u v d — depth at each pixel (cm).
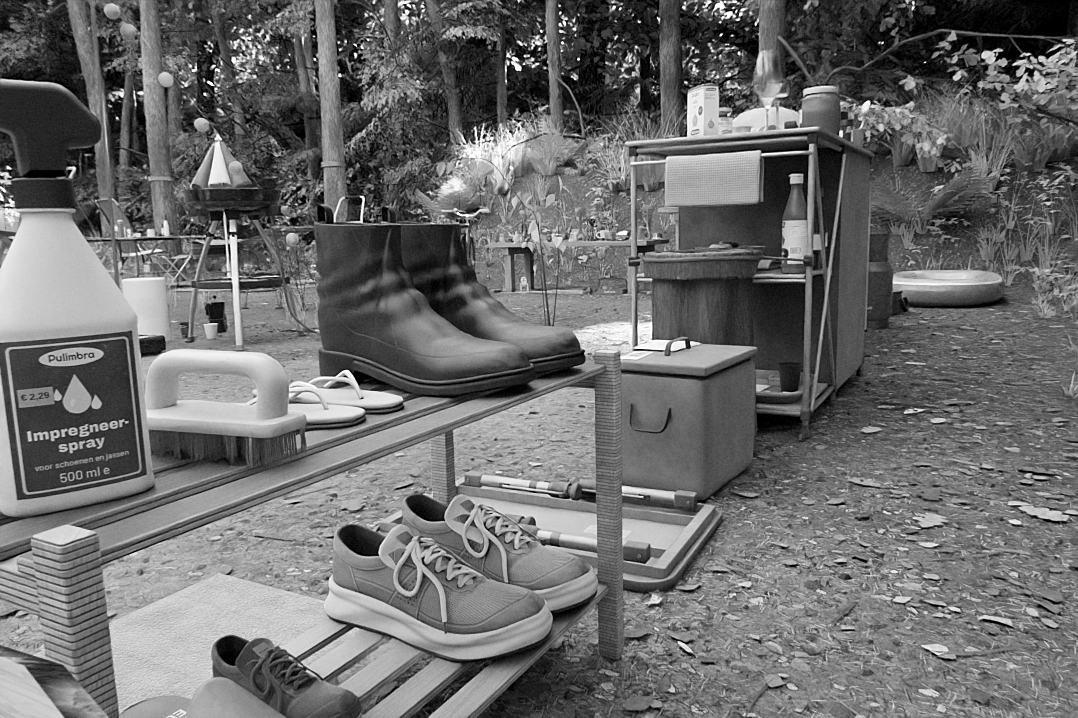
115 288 54.1
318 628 99.2
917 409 251.3
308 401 81.6
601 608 110.2
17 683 21.7
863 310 303.8
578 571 100.9
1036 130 775.5
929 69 1021.6
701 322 203.4
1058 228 705.9
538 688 103.7
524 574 101.5
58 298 51.2
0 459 51.0
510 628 89.5
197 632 120.1
